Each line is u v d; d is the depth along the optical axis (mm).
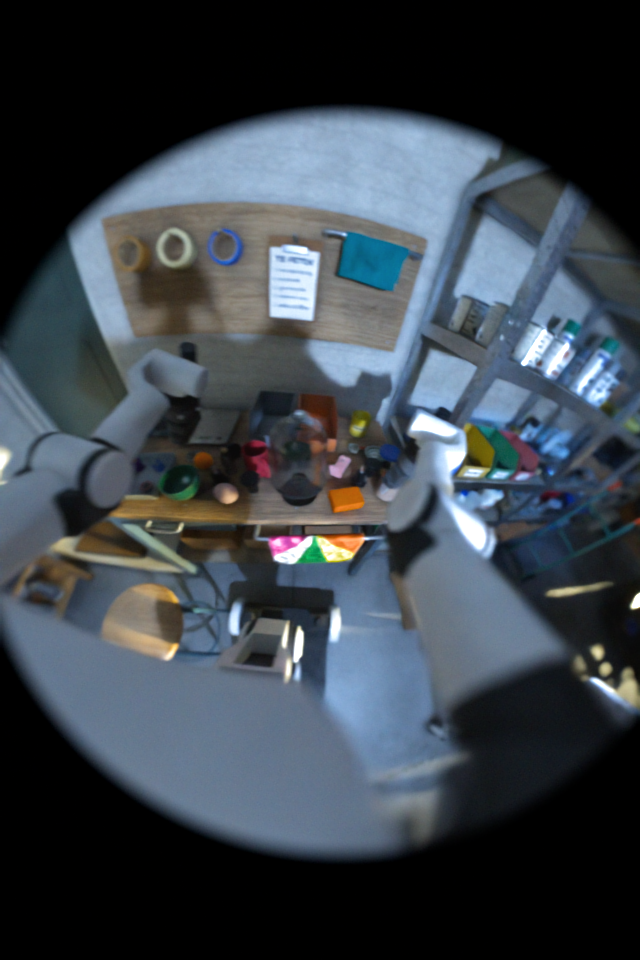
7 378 412
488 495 1117
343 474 711
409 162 267
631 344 596
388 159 264
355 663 963
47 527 117
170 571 1055
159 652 427
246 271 463
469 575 136
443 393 910
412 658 1012
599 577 1572
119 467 195
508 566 1521
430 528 201
